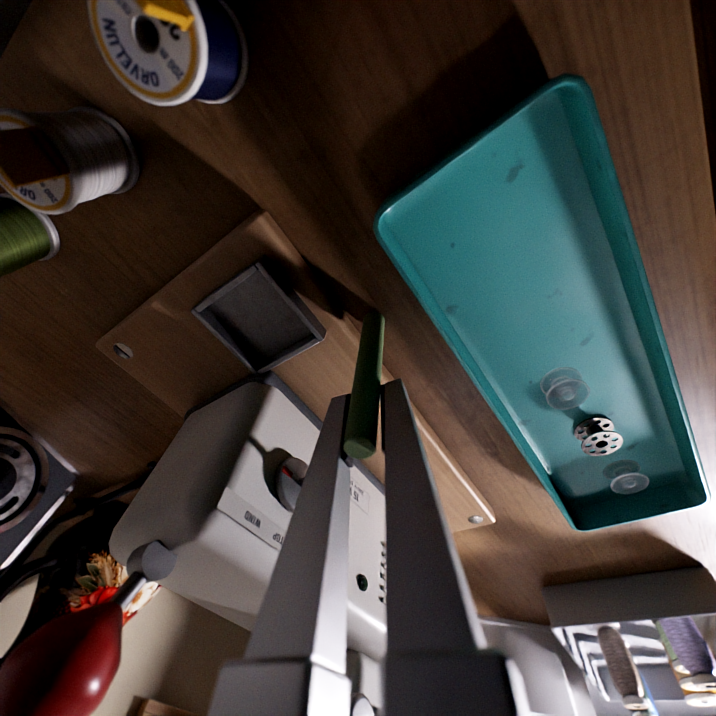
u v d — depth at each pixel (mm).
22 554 333
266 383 189
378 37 122
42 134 114
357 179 148
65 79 138
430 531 88
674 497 225
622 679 324
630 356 180
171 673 401
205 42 99
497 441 231
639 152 133
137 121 144
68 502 339
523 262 157
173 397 220
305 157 145
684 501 221
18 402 258
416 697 63
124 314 202
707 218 143
